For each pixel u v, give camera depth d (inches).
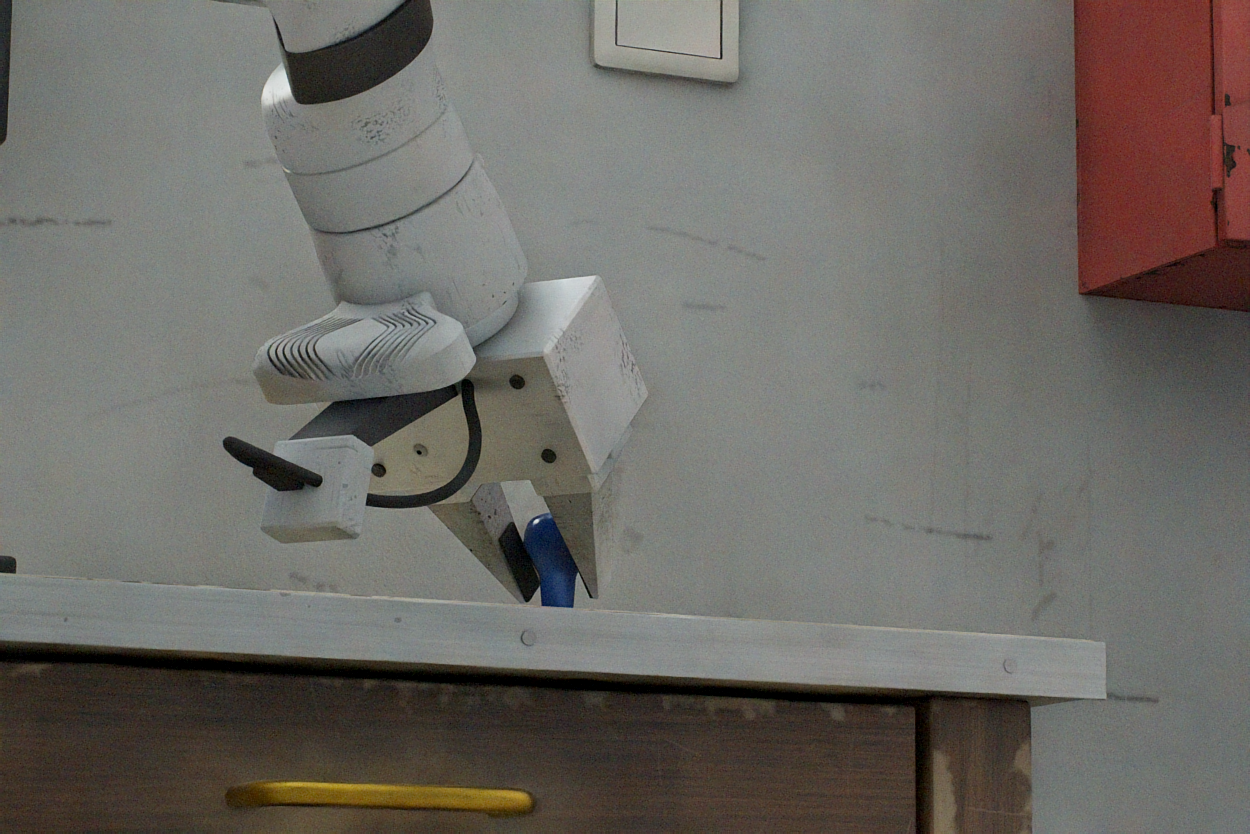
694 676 50.46
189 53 72.37
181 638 47.48
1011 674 52.56
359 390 52.85
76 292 70.58
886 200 78.47
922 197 78.86
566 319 54.21
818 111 78.14
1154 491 80.09
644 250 75.85
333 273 53.99
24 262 70.25
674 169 76.46
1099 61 80.06
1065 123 80.71
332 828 48.91
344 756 49.15
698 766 51.30
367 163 52.61
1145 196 77.85
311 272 72.68
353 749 49.22
